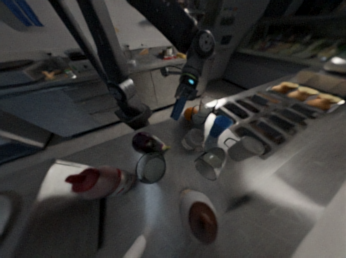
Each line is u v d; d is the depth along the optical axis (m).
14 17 0.847
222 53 2.156
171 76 1.388
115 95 0.449
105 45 0.290
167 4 0.192
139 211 0.242
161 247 0.202
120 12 1.088
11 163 1.228
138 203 0.253
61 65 1.049
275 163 0.314
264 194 0.216
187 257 0.170
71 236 0.162
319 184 0.157
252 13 1.781
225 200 0.252
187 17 0.205
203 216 0.111
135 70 1.103
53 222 0.147
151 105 1.636
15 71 0.761
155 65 1.162
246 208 0.205
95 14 0.238
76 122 1.264
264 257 0.107
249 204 0.212
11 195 0.141
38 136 1.300
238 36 2.014
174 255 0.194
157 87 1.421
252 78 2.062
